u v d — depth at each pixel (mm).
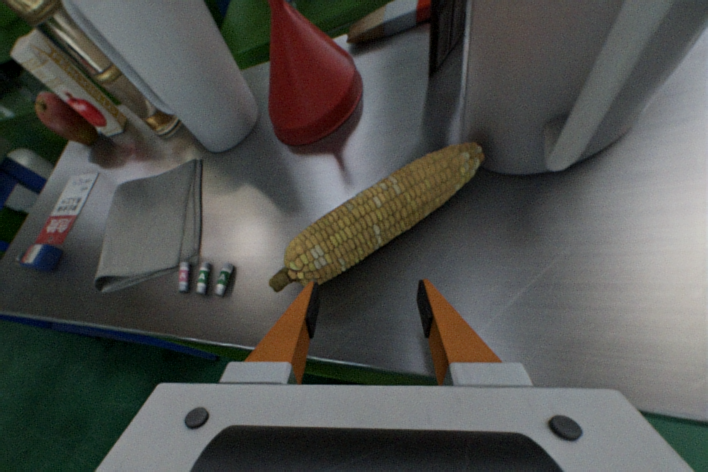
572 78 155
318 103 287
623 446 63
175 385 85
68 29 319
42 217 484
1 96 1281
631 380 158
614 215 186
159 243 345
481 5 156
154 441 71
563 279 184
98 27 268
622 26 105
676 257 169
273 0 251
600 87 120
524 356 178
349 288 238
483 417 70
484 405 72
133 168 437
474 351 103
